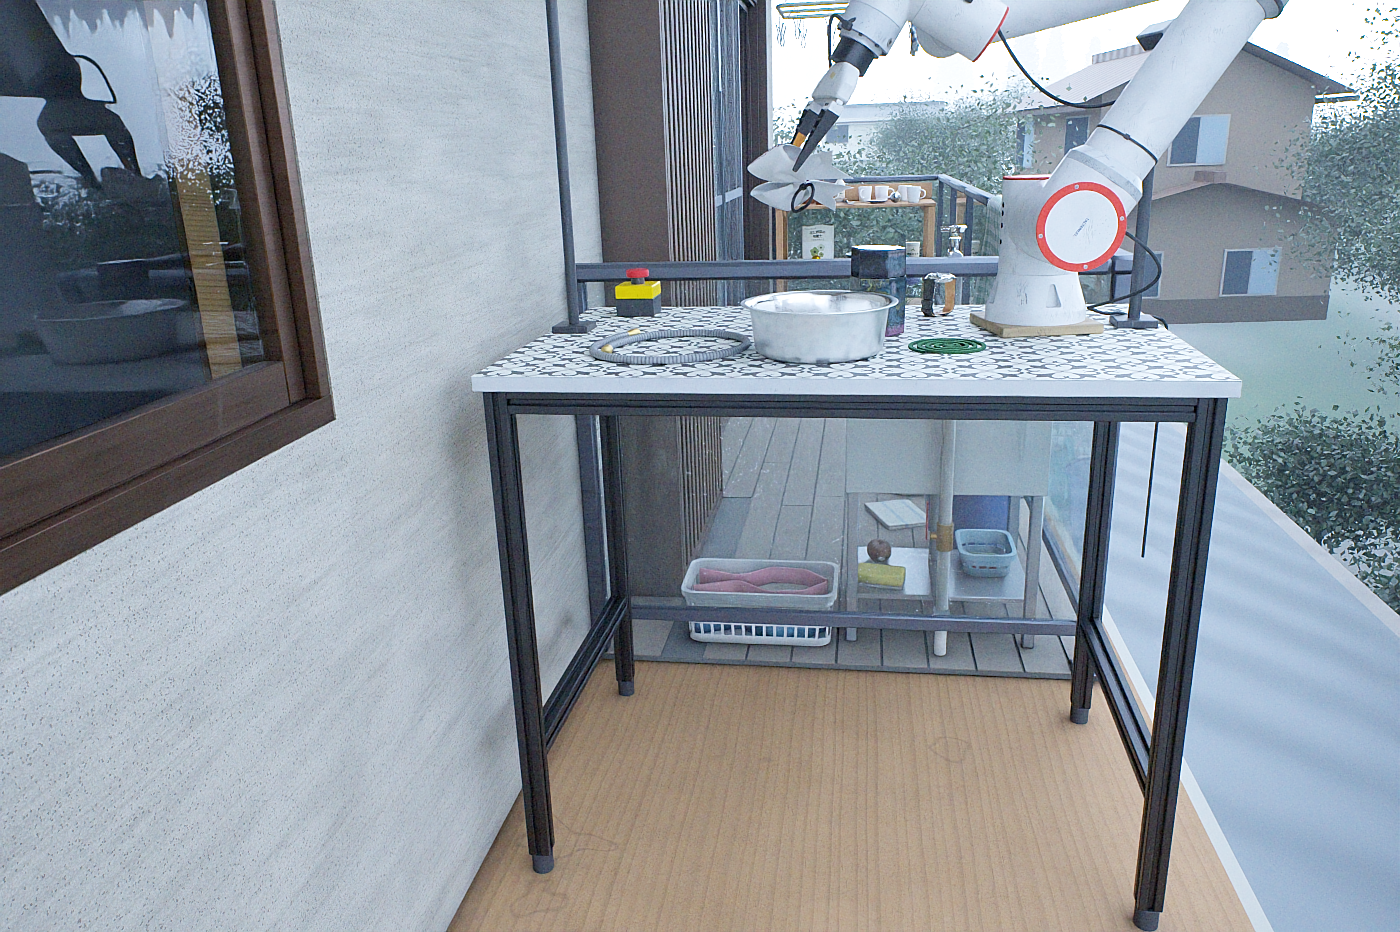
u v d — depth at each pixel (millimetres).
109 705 811
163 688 874
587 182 2189
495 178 1643
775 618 2205
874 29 1329
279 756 1052
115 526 818
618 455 1979
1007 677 2158
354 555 1202
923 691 2115
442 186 1437
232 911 976
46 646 748
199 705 923
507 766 1741
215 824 948
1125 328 1548
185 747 904
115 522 818
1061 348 1419
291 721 1073
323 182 1121
